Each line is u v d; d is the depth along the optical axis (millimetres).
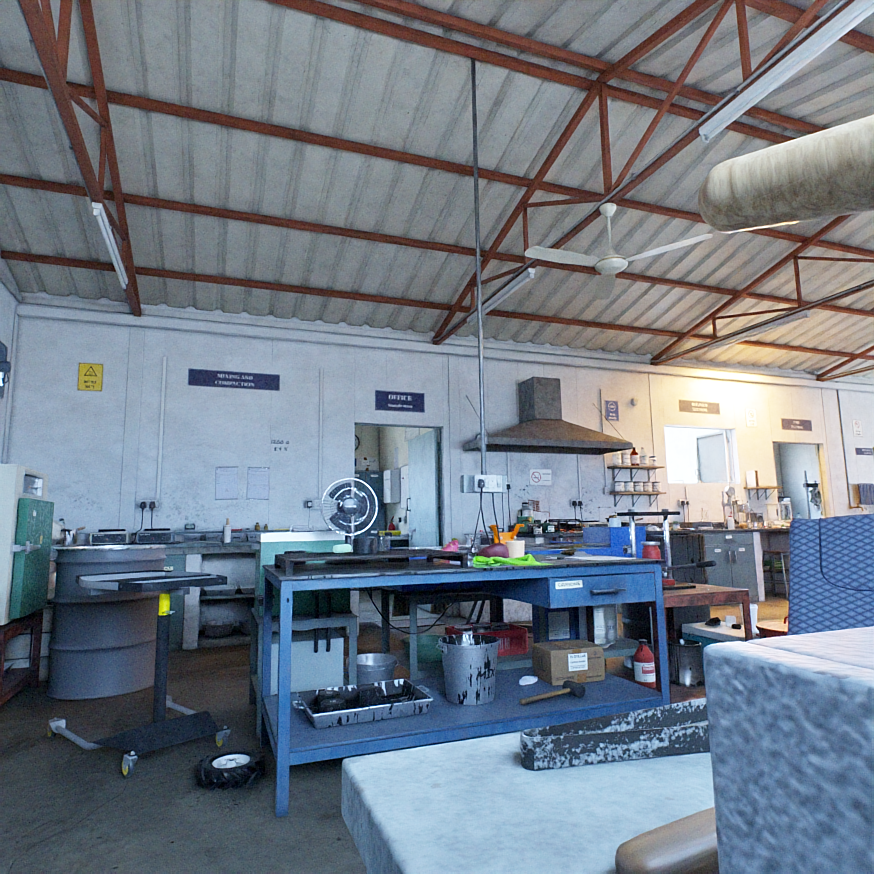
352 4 3414
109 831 1972
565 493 7125
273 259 5360
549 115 4242
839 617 1996
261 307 6009
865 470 9000
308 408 6191
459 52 3692
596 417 7429
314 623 2997
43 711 3292
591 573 2611
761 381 8406
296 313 6214
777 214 196
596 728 342
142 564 3771
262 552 3066
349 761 326
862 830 102
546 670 2900
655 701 2636
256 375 6047
